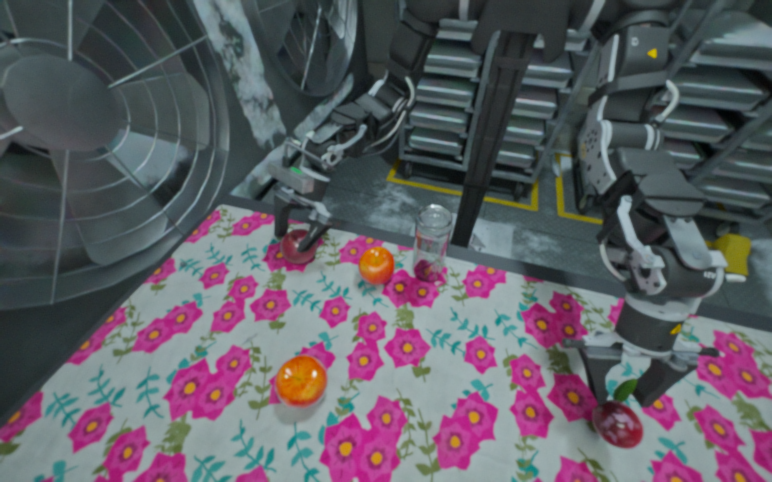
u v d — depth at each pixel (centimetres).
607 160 38.6
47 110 48.9
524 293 57.4
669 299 33.2
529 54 48.3
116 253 71.8
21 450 41.7
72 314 64.5
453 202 181.7
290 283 59.1
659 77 37.9
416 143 175.8
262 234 67.4
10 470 40.3
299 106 125.1
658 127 39.7
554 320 53.8
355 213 175.9
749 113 116.2
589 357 35.1
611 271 36.8
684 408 44.7
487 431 42.9
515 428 43.2
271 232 67.8
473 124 152.8
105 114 56.5
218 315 54.7
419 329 52.8
